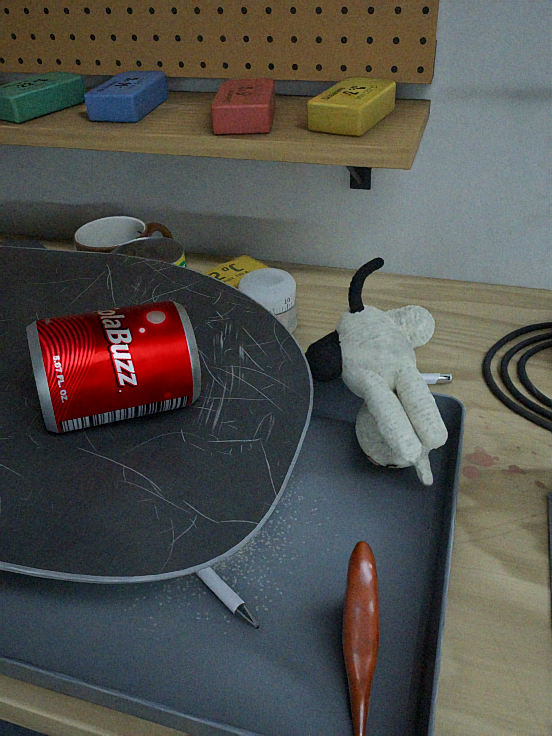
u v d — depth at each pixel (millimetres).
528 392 587
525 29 581
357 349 458
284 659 394
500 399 577
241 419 410
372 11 587
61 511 331
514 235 703
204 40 648
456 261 743
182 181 784
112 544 324
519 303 705
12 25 698
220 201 785
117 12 656
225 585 426
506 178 668
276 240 796
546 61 592
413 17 580
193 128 601
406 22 585
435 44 596
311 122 570
